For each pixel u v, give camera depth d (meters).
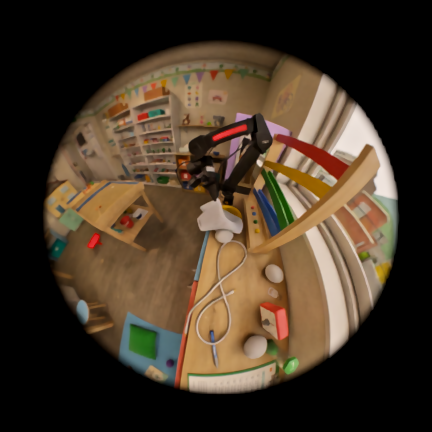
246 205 0.478
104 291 0.386
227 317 0.174
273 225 0.237
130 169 1.484
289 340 0.105
